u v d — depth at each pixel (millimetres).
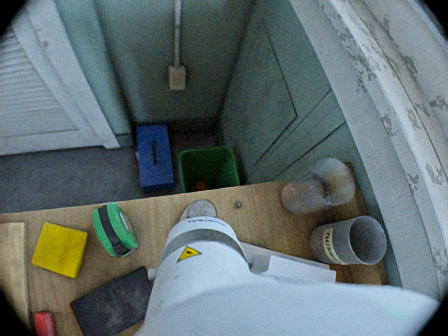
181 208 387
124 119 1107
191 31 792
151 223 369
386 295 60
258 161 846
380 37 326
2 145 1064
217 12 738
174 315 52
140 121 1272
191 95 1141
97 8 632
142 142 1237
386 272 343
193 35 810
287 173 645
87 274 321
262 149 784
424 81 287
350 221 328
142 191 1261
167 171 1203
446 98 259
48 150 1235
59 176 1197
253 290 56
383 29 349
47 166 1202
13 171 1148
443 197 230
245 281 137
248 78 841
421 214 239
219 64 976
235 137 1098
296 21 515
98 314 276
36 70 719
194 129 1442
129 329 305
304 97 528
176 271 139
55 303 296
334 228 353
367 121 343
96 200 1193
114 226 295
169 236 223
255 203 416
